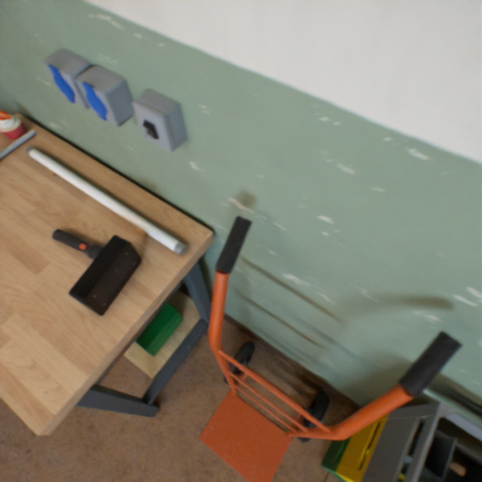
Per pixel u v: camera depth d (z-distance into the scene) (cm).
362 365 97.9
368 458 87.6
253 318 131.8
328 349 105.5
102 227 86.7
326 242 60.9
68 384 68.1
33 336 73.1
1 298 77.7
